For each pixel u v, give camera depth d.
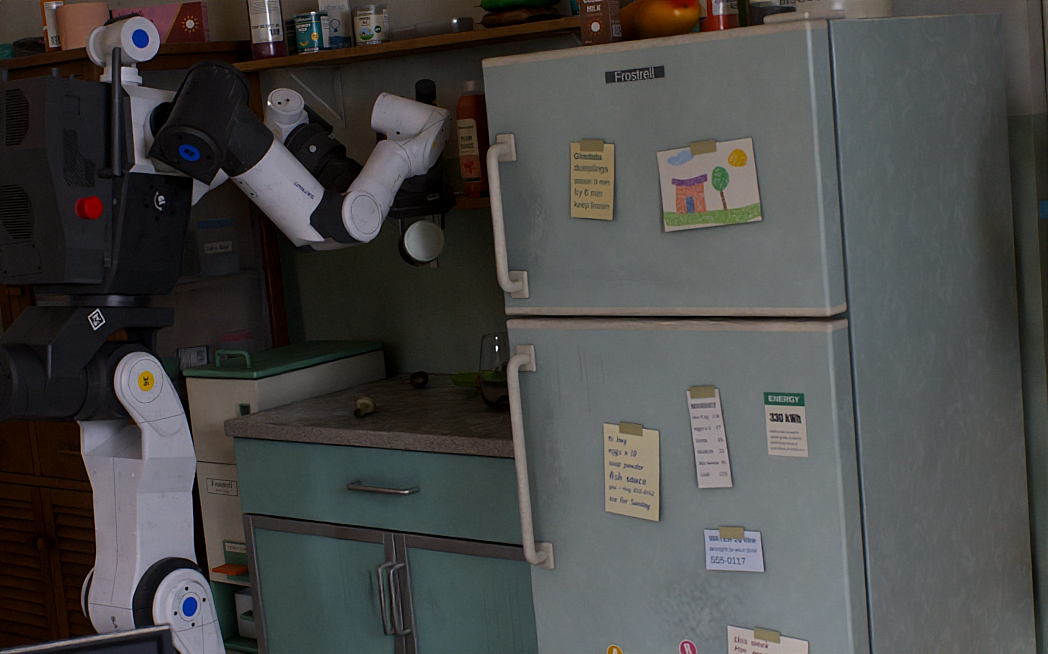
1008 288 2.575
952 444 2.427
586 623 2.479
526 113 2.395
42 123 2.315
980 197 2.492
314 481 3.021
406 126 2.679
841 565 2.188
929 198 2.359
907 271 2.309
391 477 2.895
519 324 2.466
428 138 2.641
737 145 2.181
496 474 2.739
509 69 2.401
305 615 3.105
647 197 2.286
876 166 2.234
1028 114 2.592
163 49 3.361
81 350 2.401
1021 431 2.621
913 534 2.333
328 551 3.037
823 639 2.224
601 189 2.329
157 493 2.530
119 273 2.414
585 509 2.445
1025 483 2.636
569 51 2.329
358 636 3.023
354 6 3.450
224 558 3.345
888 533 2.274
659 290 2.299
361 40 3.278
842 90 2.159
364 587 2.992
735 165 2.188
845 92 2.165
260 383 3.209
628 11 2.540
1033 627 2.667
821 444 2.177
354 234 2.492
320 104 3.558
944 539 2.410
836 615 2.205
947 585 2.420
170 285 2.502
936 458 2.387
